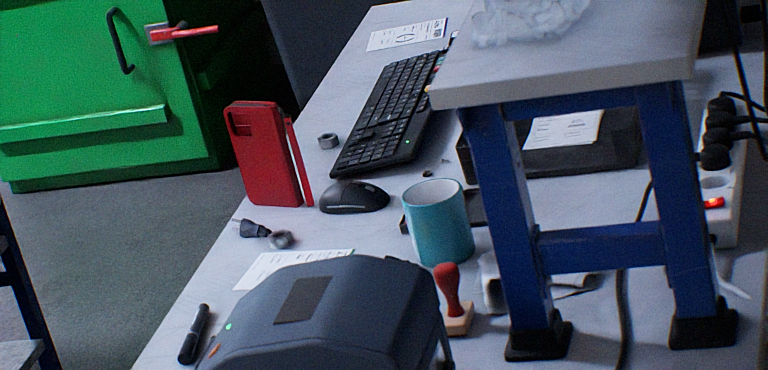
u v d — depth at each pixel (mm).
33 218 5074
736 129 2284
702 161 2194
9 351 3958
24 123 5120
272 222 2501
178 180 5055
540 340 1949
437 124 2685
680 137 1796
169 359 2187
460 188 2206
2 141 5150
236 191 4862
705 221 1864
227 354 1824
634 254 1881
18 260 3910
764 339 1902
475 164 1879
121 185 5137
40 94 5065
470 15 2012
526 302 1938
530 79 1783
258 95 5402
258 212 2548
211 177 5009
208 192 4909
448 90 1815
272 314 1865
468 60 1874
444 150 2582
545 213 2296
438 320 1926
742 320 1917
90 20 4903
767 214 2132
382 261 1928
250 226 2464
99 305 4395
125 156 5076
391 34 3143
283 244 2407
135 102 4982
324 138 2724
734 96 2376
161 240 4678
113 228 4844
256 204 2573
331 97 2921
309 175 2628
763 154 2088
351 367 1772
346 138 2730
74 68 4991
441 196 2261
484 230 2296
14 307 4520
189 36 4772
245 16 5341
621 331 1951
